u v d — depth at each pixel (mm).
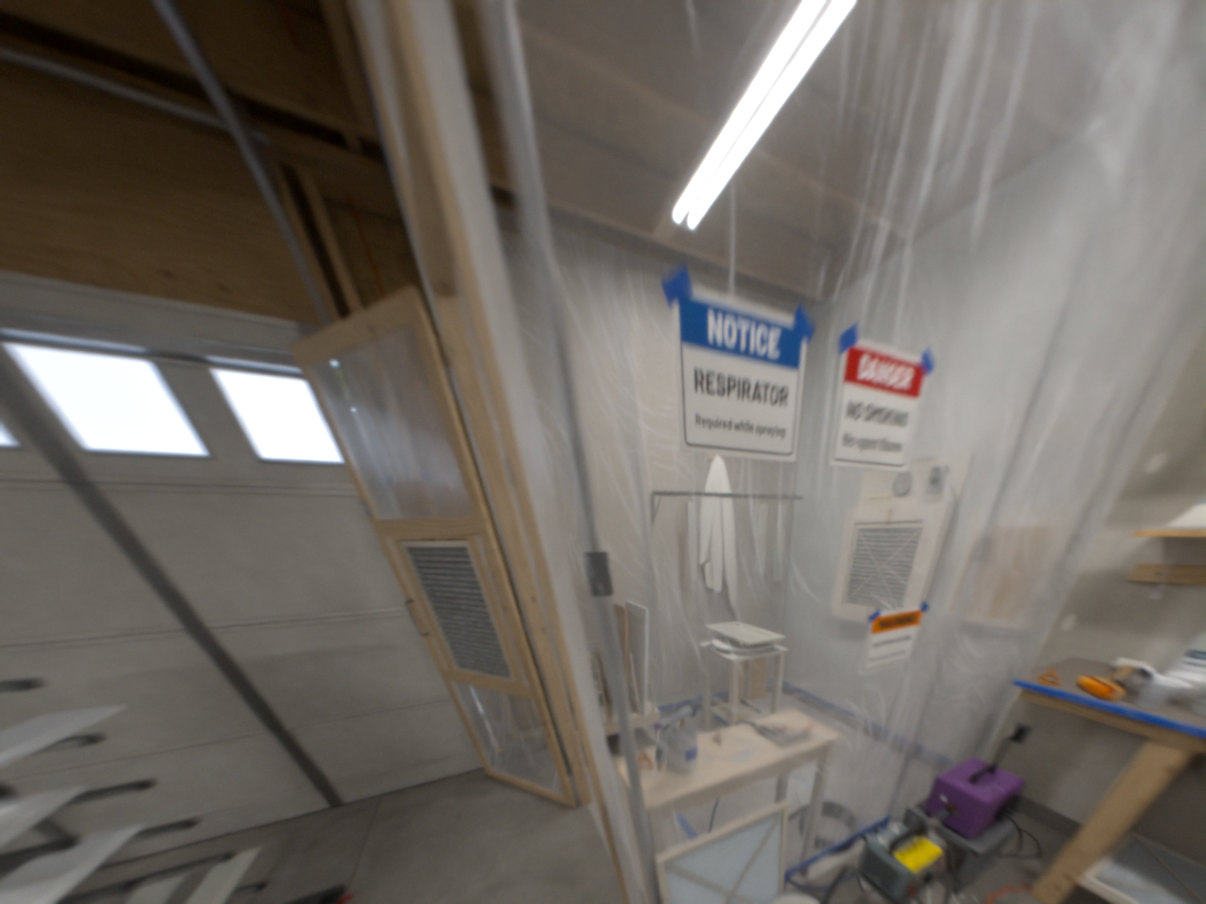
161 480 1372
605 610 653
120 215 1146
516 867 1757
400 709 2096
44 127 1043
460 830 1983
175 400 1309
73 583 1383
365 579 1776
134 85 1074
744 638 2198
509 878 1701
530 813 2095
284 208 1272
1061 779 1824
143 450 1327
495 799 2211
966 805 1447
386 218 1450
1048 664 1738
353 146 1281
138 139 1109
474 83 1265
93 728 1570
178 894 1651
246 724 1805
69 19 955
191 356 1274
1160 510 1330
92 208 1122
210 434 1381
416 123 616
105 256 1163
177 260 1222
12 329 1105
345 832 1982
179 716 1680
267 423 1432
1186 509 1281
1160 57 693
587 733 1023
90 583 1401
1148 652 1453
